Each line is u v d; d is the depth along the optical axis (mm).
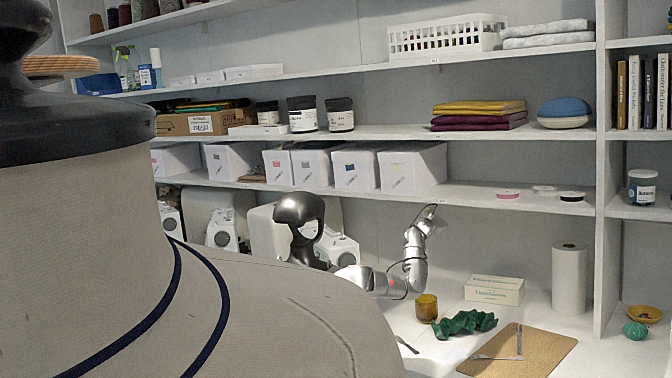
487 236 2038
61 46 3558
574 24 1461
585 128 1541
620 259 1771
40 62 586
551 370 1434
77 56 646
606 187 1492
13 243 135
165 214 2541
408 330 1758
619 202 1533
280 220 1267
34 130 130
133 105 172
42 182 137
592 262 1813
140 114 165
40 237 140
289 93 2492
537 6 1730
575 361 1471
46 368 146
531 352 1535
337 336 236
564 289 1728
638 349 1491
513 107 1698
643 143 1630
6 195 132
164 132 2722
